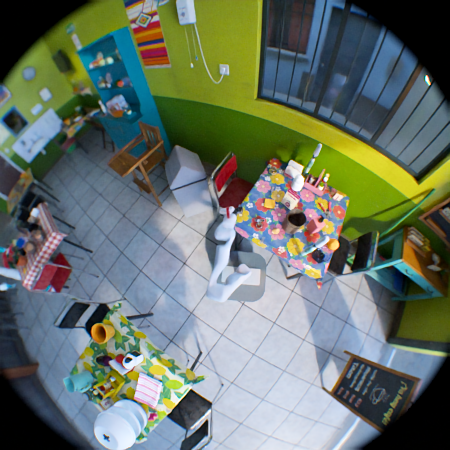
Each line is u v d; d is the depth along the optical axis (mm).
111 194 2400
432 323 788
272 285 1715
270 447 921
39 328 1569
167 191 2307
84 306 1097
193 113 1639
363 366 984
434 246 870
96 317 1258
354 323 1425
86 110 2559
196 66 1089
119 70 1442
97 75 1592
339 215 1174
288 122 1147
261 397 1232
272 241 1140
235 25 654
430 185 650
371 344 1279
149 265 1903
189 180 1511
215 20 661
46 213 1504
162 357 931
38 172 2753
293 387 1240
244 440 1001
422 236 903
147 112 1779
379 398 618
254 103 1170
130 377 818
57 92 2146
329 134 1007
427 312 919
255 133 1444
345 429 860
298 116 1050
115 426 462
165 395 769
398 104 531
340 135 953
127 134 2027
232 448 957
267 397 1225
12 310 1663
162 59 1132
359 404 721
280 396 1213
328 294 1605
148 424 663
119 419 517
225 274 1505
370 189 1098
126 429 481
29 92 1604
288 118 1117
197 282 1791
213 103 1388
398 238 1089
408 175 774
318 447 814
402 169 797
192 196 1746
